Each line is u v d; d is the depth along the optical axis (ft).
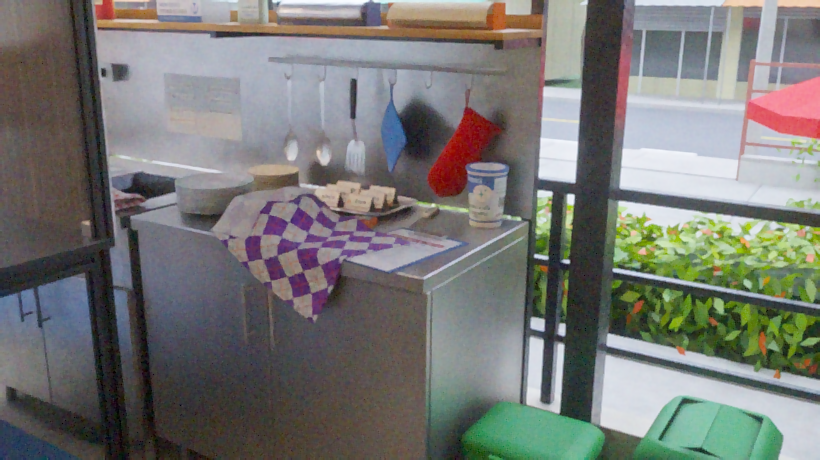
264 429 7.348
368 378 6.528
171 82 9.636
